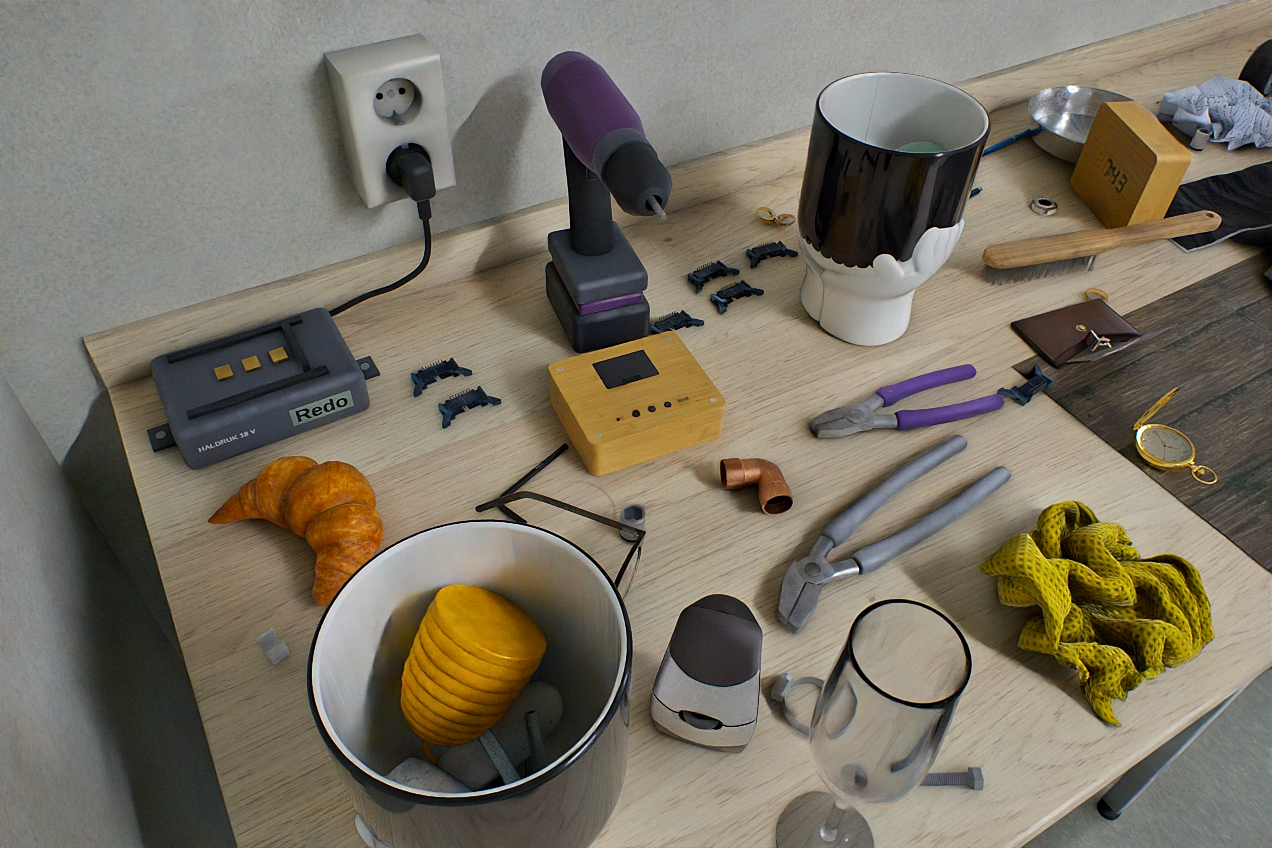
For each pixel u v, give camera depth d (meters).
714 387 0.772
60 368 0.788
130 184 0.723
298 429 0.766
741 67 0.957
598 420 0.742
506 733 0.487
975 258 0.972
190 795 0.837
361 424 0.785
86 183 0.706
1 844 0.404
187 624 0.648
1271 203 1.047
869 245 0.771
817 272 0.845
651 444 0.751
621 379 0.776
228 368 0.760
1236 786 1.511
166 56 0.679
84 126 0.681
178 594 0.664
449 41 0.781
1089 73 1.248
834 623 0.660
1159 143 0.943
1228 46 1.352
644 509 0.728
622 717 0.407
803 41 0.978
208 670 0.624
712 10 0.895
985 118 0.752
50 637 0.601
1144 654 0.615
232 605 0.659
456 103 0.820
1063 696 0.625
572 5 0.817
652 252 0.966
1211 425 0.806
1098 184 1.023
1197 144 1.127
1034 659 0.644
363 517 0.662
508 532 0.456
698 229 0.997
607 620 0.446
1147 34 1.260
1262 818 1.476
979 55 1.134
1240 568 0.702
